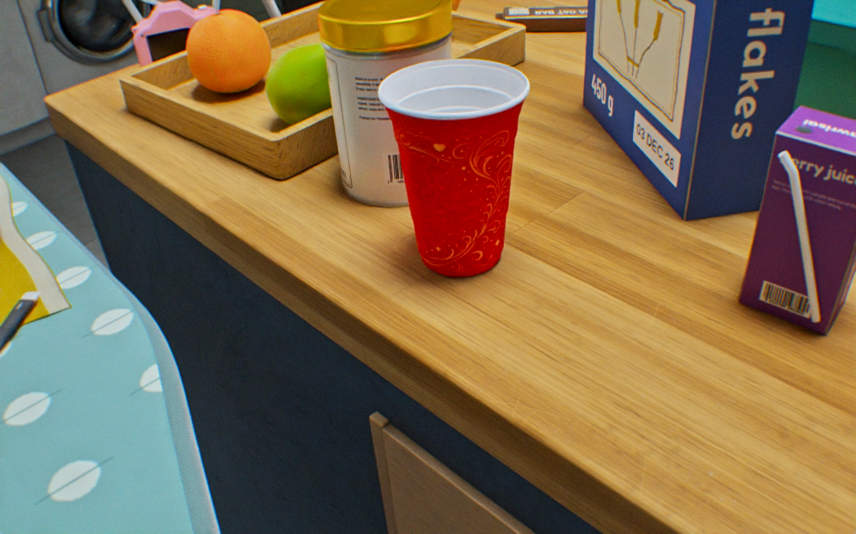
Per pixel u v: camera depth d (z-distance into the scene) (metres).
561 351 0.381
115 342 0.453
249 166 0.563
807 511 0.292
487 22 0.712
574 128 0.588
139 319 0.470
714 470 0.314
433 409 0.399
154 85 0.679
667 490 0.307
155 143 0.613
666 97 0.464
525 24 0.774
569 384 0.362
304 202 0.517
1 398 0.416
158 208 0.592
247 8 3.209
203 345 0.677
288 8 2.763
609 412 0.345
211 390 0.732
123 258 0.759
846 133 0.336
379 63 0.444
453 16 0.737
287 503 0.720
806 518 0.290
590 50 0.581
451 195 0.397
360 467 0.522
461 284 0.431
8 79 2.600
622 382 0.361
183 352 0.746
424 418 0.413
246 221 0.501
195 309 0.643
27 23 2.603
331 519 0.635
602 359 0.375
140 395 0.414
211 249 0.541
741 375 0.359
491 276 0.436
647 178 0.516
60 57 2.744
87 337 0.458
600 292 0.418
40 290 0.501
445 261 0.429
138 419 0.398
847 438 0.321
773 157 0.349
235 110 0.642
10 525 0.342
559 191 0.510
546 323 0.400
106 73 2.903
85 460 0.376
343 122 0.482
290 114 0.570
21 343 0.457
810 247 0.358
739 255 0.439
